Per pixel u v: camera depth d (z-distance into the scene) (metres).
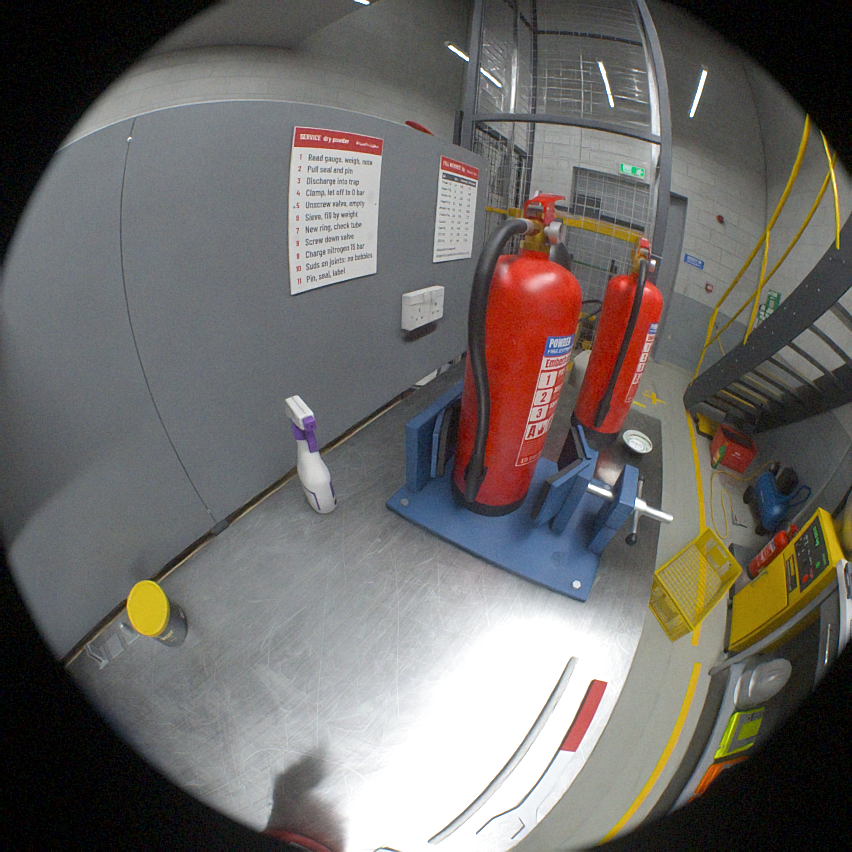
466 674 0.318
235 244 0.332
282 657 0.297
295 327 0.496
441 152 0.598
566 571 0.456
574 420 0.817
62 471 0.149
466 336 1.095
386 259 0.623
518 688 0.296
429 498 0.585
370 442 0.722
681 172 2.212
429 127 2.999
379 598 0.416
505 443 0.461
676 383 3.198
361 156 0.431
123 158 0.100
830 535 0.356
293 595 0.392
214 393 0.393
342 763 0.168
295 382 0.540
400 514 0.558
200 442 0.389
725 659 0.641
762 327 1.180
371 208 0.518
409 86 2.317
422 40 1.840
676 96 1.476
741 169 1.566
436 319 0.888
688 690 0.593
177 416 0.341
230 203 0.291
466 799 0.129
